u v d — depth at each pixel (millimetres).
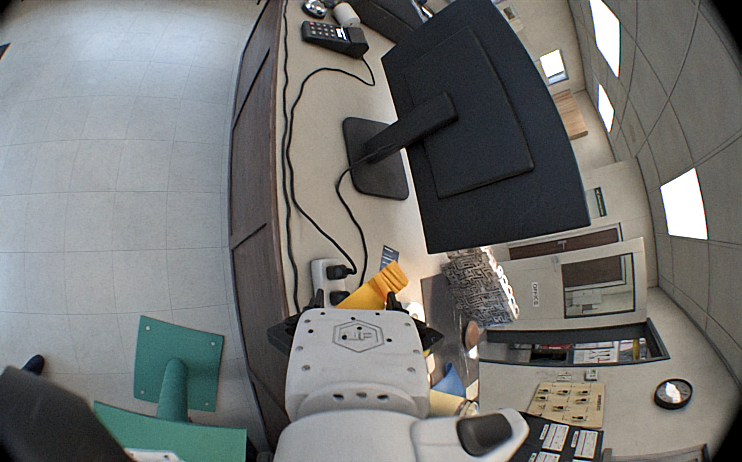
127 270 822
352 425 80
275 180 429
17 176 360
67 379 435
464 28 348
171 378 655
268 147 437
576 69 3023
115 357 675
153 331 839
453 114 384
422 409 121
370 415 86
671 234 1235
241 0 1413
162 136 1014
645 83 966
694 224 722
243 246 863
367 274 524
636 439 340
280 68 474
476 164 383
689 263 836
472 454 68
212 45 1238
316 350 151
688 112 479
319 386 120
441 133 430
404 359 146
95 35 618
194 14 1135
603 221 2516
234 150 1075
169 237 994
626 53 1038
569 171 274
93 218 727
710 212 467
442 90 414
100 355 621
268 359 694
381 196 586
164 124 1023
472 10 336
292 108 472
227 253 1180
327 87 555
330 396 110
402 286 318
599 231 2609
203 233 1114
